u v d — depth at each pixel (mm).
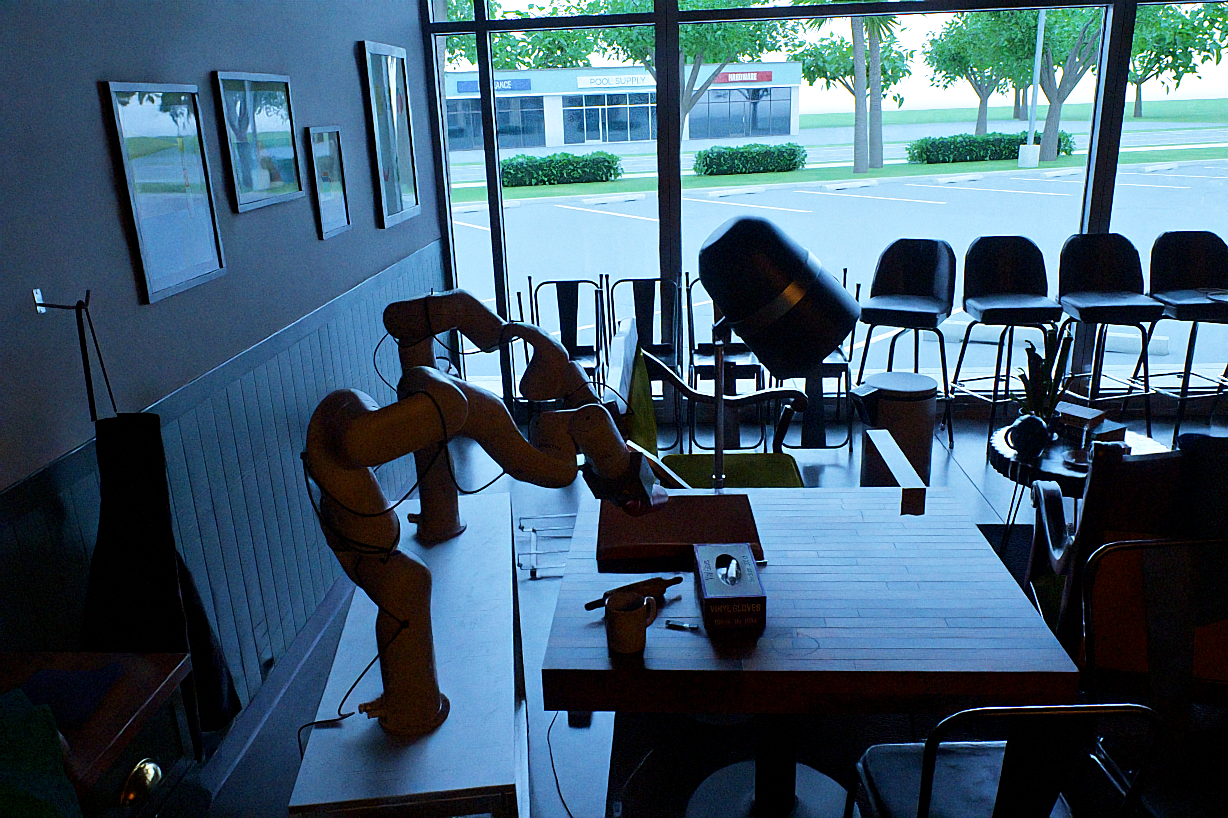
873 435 2142
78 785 1307
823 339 2357
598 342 4819
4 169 1801
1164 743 1452
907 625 1868
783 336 2364
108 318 2129
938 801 1814
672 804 2454
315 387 3347
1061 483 3274
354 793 1443
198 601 2203
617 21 4768
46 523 1909
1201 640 2297
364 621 1935
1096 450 2120
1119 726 2679
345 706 1658
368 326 3931
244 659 2768
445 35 4914
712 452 4946
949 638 1817
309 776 1484
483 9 4792
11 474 1810
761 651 1800
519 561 3837
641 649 1823
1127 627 2332
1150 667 1960
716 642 1836
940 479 4483
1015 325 4781
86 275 2051
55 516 1936
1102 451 2116
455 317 2023
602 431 1561
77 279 2020
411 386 1406
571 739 2742
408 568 1504
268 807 2514
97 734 1404
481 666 1762
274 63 3037
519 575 3721
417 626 1537
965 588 1998
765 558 2165
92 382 2068
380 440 1336
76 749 1371
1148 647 1956
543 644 3235
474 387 1488
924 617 1894
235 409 2737
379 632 1541
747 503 2457
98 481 2083
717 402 2538
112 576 1976
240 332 2777
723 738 2701
